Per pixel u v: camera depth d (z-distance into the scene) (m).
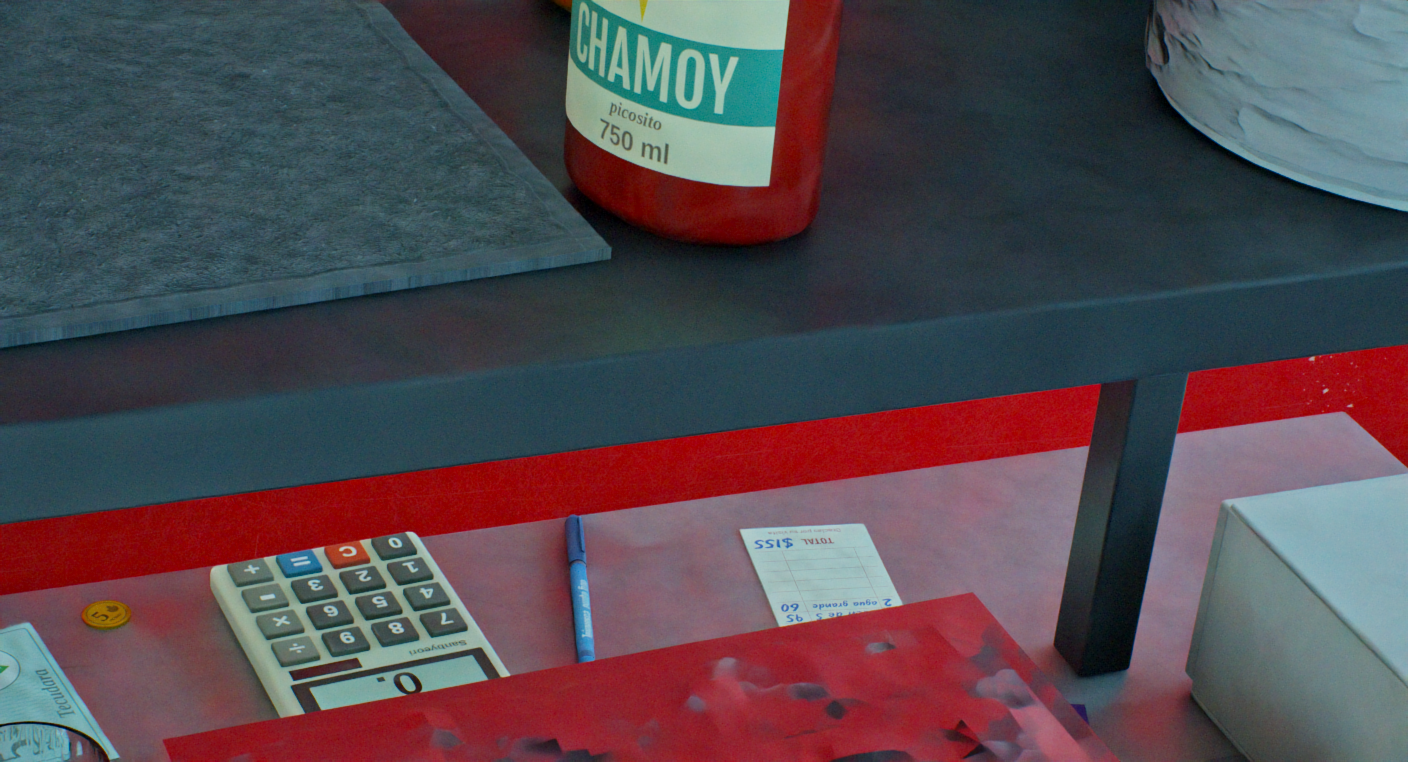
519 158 0.900
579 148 0.873
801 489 1.654
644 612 1.528
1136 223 0.906
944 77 0.998
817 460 2.719
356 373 0.780
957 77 0.999
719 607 1.539
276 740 1.154
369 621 1.467
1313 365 2.845
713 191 0.849
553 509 2.655
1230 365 0.891
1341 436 1.764
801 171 0.853
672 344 0.810
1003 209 0.907
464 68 0.969
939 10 1.053
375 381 0.777
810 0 0.822
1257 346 0.891
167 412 0.756
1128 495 1.453
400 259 0.832
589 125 0.864
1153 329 0.871
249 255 0.826
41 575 2.524
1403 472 1.731
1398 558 1.409
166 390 0.763
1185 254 0.889
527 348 0.800
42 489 0.754
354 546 1.521
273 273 0.818
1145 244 0.893
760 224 0.855
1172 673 1.521
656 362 0.807
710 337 0.815
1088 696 1.496
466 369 0.787
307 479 0.783
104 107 0.906
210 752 1.152
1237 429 1.760
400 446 0.789
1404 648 1.339
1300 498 1.451
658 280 0.844
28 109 0.899
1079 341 0.862
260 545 2.577
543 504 2.648
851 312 0.836
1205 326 0.878
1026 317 0.850
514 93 0.954
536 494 2.640
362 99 0.929
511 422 0.799
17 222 0.831
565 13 1.019
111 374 0.768
